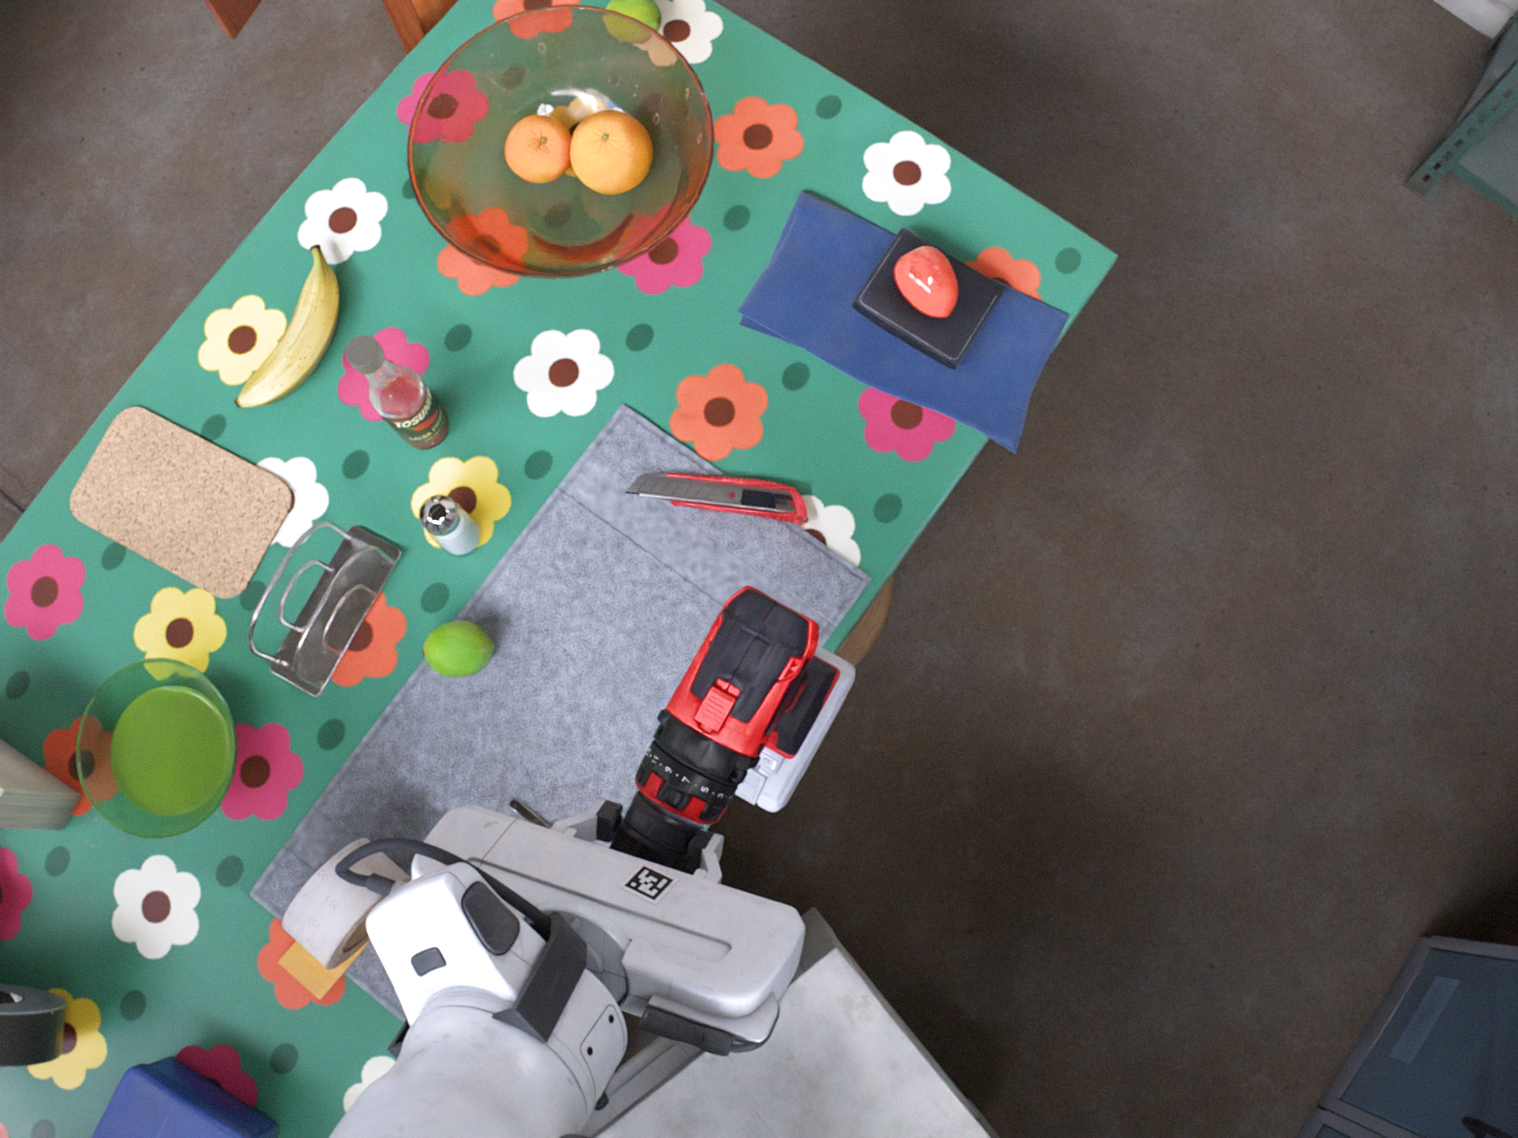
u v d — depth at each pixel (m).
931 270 1.053
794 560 1.085
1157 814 1.790
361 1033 1.014
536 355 1.123
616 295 1.133
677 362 1.122
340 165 1.158
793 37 2.018
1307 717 1.815
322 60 2.012
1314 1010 1.738
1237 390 1.908
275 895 1.031
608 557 1.084
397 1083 0.475
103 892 1.034
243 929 1.029
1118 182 1.972
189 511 1.092
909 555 1.858
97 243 1.951
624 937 0.587
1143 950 1.754
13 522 1.864
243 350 1.124
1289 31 2.030
